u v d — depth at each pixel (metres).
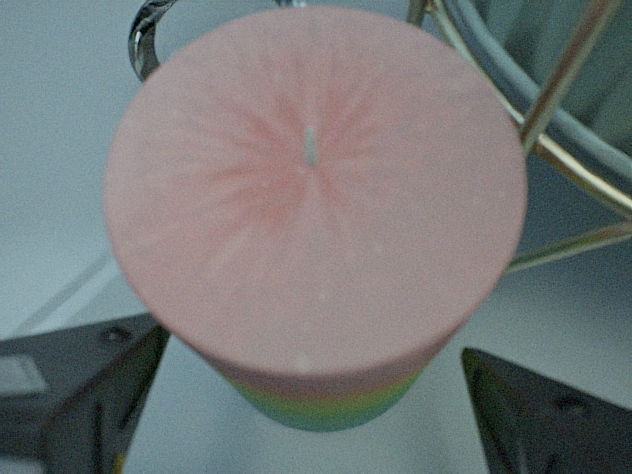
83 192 0.198
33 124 0.211
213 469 0.160
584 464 0.068
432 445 0.160
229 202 0.081
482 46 0.123
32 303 0.182
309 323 0.073
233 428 0.164
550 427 0.077
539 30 0.107
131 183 0.083
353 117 0.086
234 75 0.090
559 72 0.093
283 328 0.073
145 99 0.089
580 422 0.078
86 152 0.205
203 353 0.075
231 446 0.162
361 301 0.074
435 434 0.161
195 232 0.079
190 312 0.074
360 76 0.089
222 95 0.089
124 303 0.181
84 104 0.214
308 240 0.078
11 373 0.068
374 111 0.087
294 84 0.089
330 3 0.230
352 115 0.086
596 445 0.070
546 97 0.099
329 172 0.083
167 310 0.075
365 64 0.090
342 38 0.093
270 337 0.073
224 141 0.085
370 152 0.084
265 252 0.078
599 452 0.068
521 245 0.183
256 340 0.072
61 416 0.060
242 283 0.076
